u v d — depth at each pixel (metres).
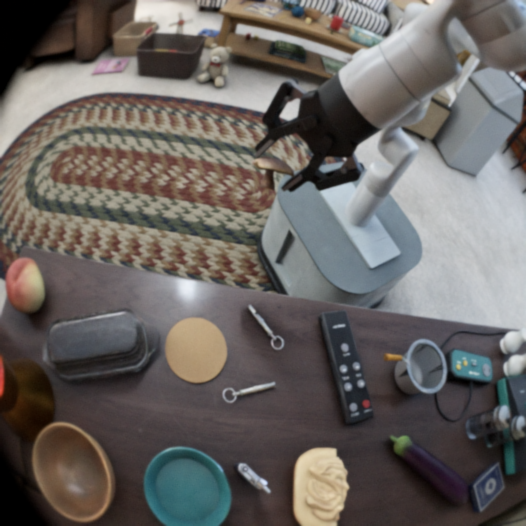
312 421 0.466
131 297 0.457
